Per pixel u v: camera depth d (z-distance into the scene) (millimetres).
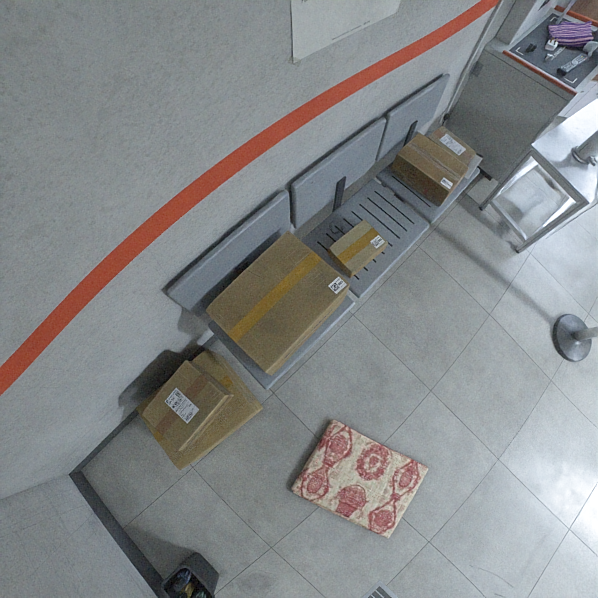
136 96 444
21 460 943
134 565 1278
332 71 751
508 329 1695
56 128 382
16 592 877
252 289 1095
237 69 549
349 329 1723
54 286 595
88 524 1259
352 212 1429
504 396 1585
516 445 1501
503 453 1493
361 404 1609
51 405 876
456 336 1695
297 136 887
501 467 1471
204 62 485
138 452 1548
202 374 1204
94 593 1038
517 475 1451
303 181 1042
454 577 1314
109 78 387
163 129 541
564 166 1276
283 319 1063
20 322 572
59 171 435
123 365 1100
